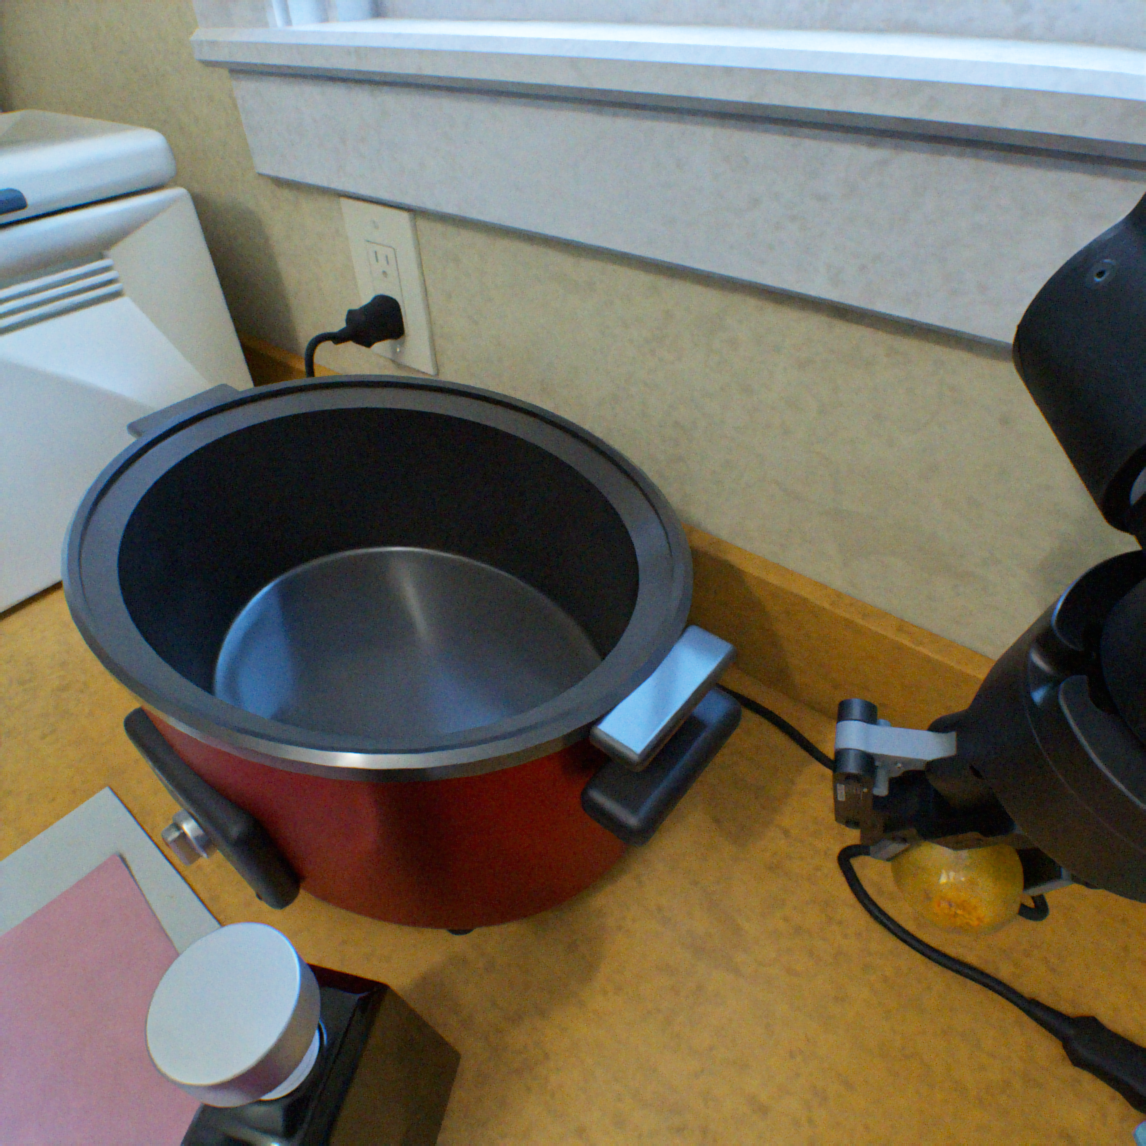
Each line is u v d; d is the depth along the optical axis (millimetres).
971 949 358
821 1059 325
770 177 315
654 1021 339
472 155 416
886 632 402
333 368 677
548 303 460
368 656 451
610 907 380
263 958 193
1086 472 151
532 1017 342
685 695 263
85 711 488
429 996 350
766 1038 332
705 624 497
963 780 200
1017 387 310
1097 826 153
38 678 512
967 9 308
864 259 308
